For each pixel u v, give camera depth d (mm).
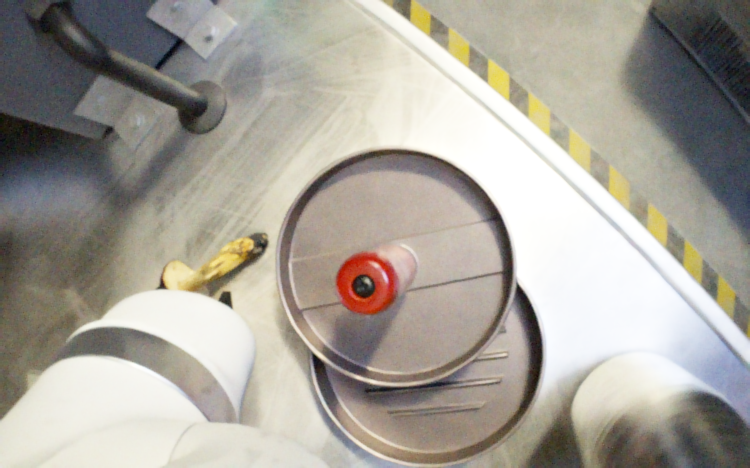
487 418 287
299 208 282
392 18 312
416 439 295
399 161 277
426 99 306
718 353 262
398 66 310
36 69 263
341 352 286
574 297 283
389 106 310
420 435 295
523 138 293
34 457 123
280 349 317
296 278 289
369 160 280
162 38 329
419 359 278
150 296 232
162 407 161
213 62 337
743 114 1083
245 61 332
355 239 283
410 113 307
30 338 363
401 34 311
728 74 1079
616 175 1176
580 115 1202
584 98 1202
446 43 1278
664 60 1160
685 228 1134
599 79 1195
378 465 301
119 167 349
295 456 123
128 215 346
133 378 163
